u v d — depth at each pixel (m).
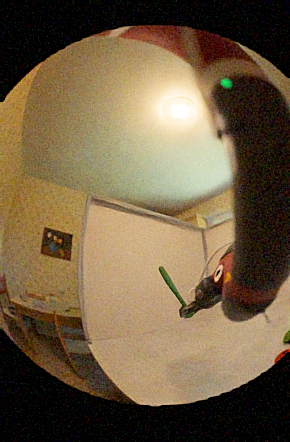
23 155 0.902
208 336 0.470
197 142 1.235
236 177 0.084
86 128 0.960
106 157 1.384
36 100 0.361
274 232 0.060
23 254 0.981
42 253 1.218
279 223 0.056
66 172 1.482
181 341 0.477
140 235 0.949
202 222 2.208
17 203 1.074
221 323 0.603
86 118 0.851
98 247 0.719
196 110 0.806
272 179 0.053
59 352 0.392
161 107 0.861
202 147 1.296
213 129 0.080
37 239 1.231
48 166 1.278
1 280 0.396
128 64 0.409
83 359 0.487
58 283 1.230
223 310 0.133
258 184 0.064
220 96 0.057
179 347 0.407
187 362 0.250
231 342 0.314
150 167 1.611
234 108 0.053
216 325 0.597
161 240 1.060
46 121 0.679
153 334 0.607
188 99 0.714
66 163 1.332
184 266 1.121
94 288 0.600
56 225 1.518
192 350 0.352
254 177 0.065
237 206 0.091
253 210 0.073
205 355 0.276
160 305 0.814
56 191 1.648
